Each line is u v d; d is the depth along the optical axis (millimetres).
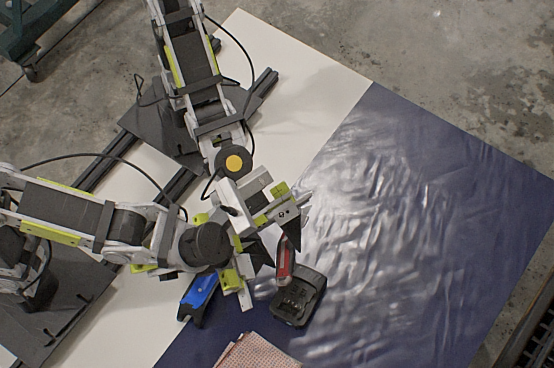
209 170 1289
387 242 1512
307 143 1622
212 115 1276
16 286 1294
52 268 1447
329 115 1654
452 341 1418
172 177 1588
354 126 1639
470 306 1449
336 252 1504
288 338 1424
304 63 1720
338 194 1563
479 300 1454
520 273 1478
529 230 1520
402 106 1661
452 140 1620
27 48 2625
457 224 1528
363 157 1603
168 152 1574
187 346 1420
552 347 1633
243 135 1252
